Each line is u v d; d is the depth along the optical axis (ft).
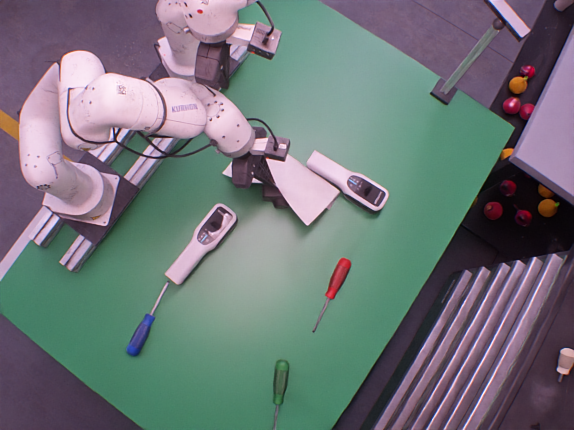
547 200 5.773
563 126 3.788
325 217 3.584
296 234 3.547
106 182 3.251
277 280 3.470
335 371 3.349
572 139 3.767
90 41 6.997
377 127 3.756
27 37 6.980
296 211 3.291
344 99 3.796
